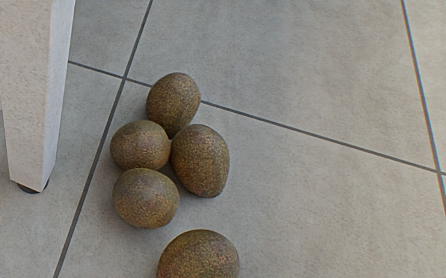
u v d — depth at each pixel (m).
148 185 0.417
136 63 0.629
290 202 0.494
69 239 0.466
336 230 0.473
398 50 0.646
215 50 0.645
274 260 0.453
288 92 0.595
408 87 0.601
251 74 0.616
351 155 0.533
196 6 0.708
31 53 0.273
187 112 0.505
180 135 0.476
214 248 0.383
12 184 0.507
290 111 0.575
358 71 0.619
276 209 0.488
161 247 0.461
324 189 0.504
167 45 0.652
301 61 0.632
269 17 0.692
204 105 0.581
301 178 0.513
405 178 0.513
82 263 0.451
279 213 0.485
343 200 0.495
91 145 0.541
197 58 0.635
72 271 0.445
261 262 0.452
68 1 0.259
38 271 0.445
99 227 0.475
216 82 0.606
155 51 0.644
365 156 0.532
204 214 0.485
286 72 0.618
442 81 0.608
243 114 0.572
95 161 0.527
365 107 0.579
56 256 0.455
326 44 0.654
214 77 0.612
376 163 0.526
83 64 0.627
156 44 0.653
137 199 0.413
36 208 0.488
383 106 0.580
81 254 0.456
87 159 0.528
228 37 0.663
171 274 0.397
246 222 0.479
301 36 0.664
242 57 0.636
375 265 0.450
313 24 0.681
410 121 0.565
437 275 0.444
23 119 0.353
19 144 0.397
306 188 0.505
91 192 0.501
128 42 0.656
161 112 0.513
